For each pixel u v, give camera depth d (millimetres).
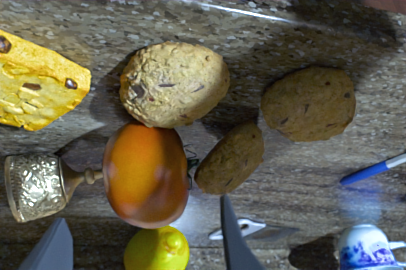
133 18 252
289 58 293
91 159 402
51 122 342
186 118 297
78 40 264
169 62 260
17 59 251
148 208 301
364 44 286
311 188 501
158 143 303
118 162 301
